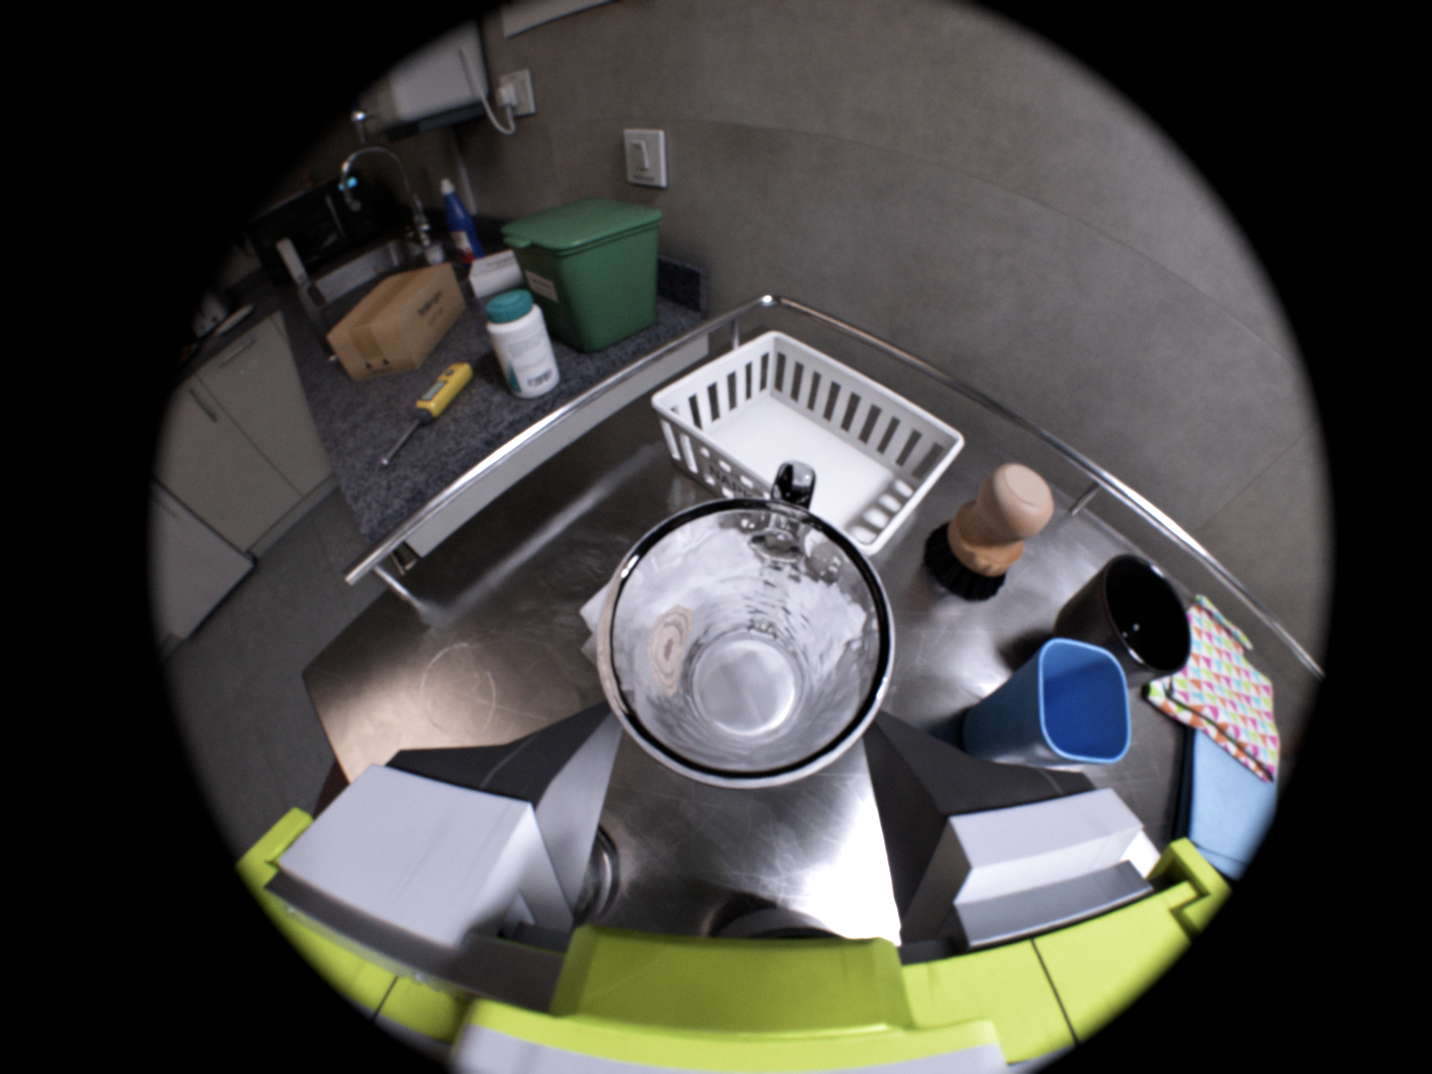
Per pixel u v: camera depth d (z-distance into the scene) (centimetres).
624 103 45.5
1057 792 6.5
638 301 57.7
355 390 56.2
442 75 44.8
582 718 10.3
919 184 34.7
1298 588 27.3
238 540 119.3
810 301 54.5
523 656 27.9
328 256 104.8
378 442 49.0
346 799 5.3
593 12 34.4
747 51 32.2
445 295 62.3
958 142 29.1
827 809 23.6
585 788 8.8
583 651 28.2
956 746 25.7
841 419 38.6
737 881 21.2
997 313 39.3
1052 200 27.6
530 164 65.7
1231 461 28.8
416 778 6.2
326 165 100.0
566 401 33.2
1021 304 36.8
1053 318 35.3
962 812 6.5
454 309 66.0
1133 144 19.1
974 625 30.6
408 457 47.4
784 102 35.4
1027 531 25.3
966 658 29.1
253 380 99.7
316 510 150.7
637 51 37.6
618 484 36.5
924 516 36.0
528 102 52.2
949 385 38.4
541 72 46.7
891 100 29.5
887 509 35.7
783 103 35.6
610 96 45.5
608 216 48.8
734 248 55.6
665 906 20.2
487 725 25.1
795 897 20.8
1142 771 23.8
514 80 49.3
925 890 6.4
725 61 34.3
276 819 83.3
